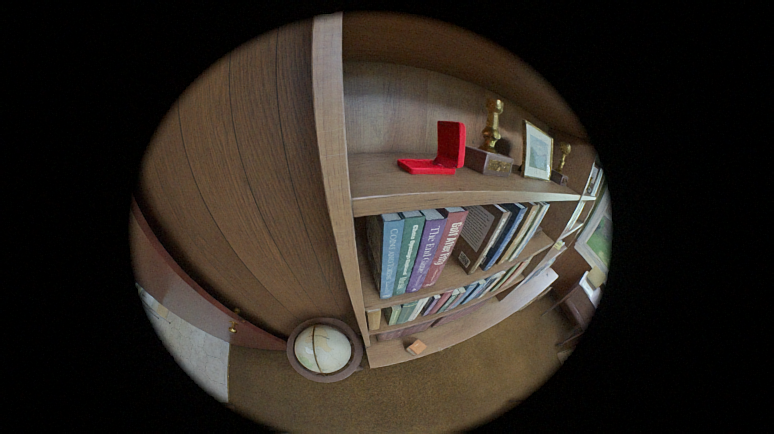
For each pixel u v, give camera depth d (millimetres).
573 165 276
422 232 232
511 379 672
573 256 1050
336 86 80
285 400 698
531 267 586
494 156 219
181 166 231
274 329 1041
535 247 434
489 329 1246
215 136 232
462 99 280
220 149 258
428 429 466
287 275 599
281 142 301
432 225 220
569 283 1062
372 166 251
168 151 181
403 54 161
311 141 318
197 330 1027
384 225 203
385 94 266
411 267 283
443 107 296
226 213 373
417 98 278
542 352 755
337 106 91
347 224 162
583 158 213
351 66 207
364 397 826
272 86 205
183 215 320
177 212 304
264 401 622
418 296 341
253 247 475
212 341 996
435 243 248
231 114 214
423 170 213
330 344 651
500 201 196
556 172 309
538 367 626
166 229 316
